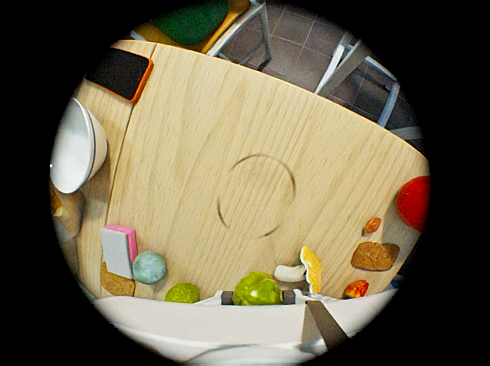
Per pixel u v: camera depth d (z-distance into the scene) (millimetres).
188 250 266
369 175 206
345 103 839
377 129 195
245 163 228
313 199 223
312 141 211
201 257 265
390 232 214
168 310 85
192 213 253
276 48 840
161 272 238
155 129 239
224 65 210
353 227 221
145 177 255
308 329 65
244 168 230
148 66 215
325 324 56
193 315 81
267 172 226
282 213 233
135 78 220
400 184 201
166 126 236
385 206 209
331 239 228
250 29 839
